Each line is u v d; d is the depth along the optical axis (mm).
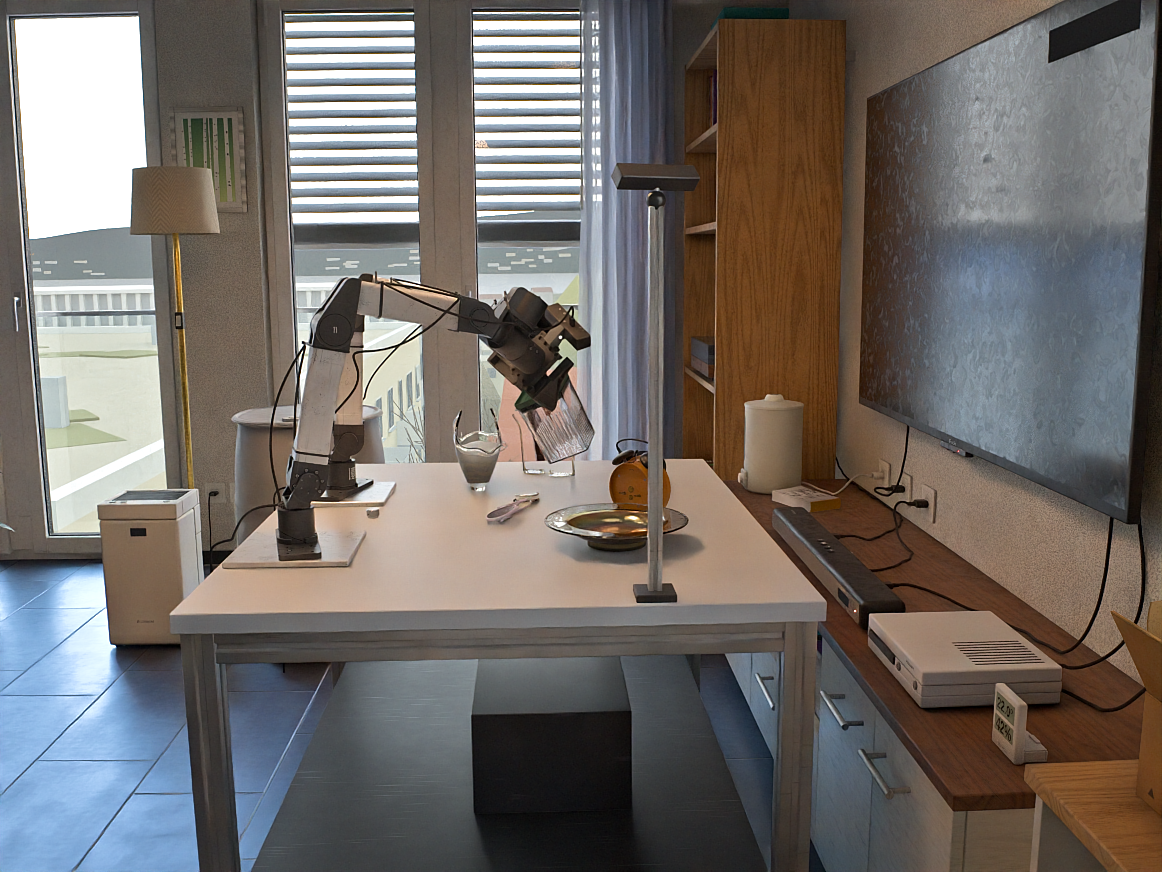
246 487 3343
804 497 3017
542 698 1966
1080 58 1754
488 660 2156
